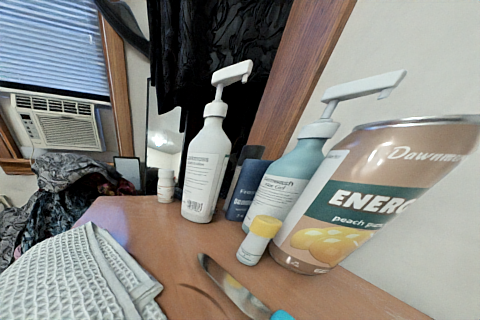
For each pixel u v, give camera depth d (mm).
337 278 155
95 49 769
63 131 882
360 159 98
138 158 1079
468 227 133
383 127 91
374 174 95
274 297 129
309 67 230
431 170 83
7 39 696
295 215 144
